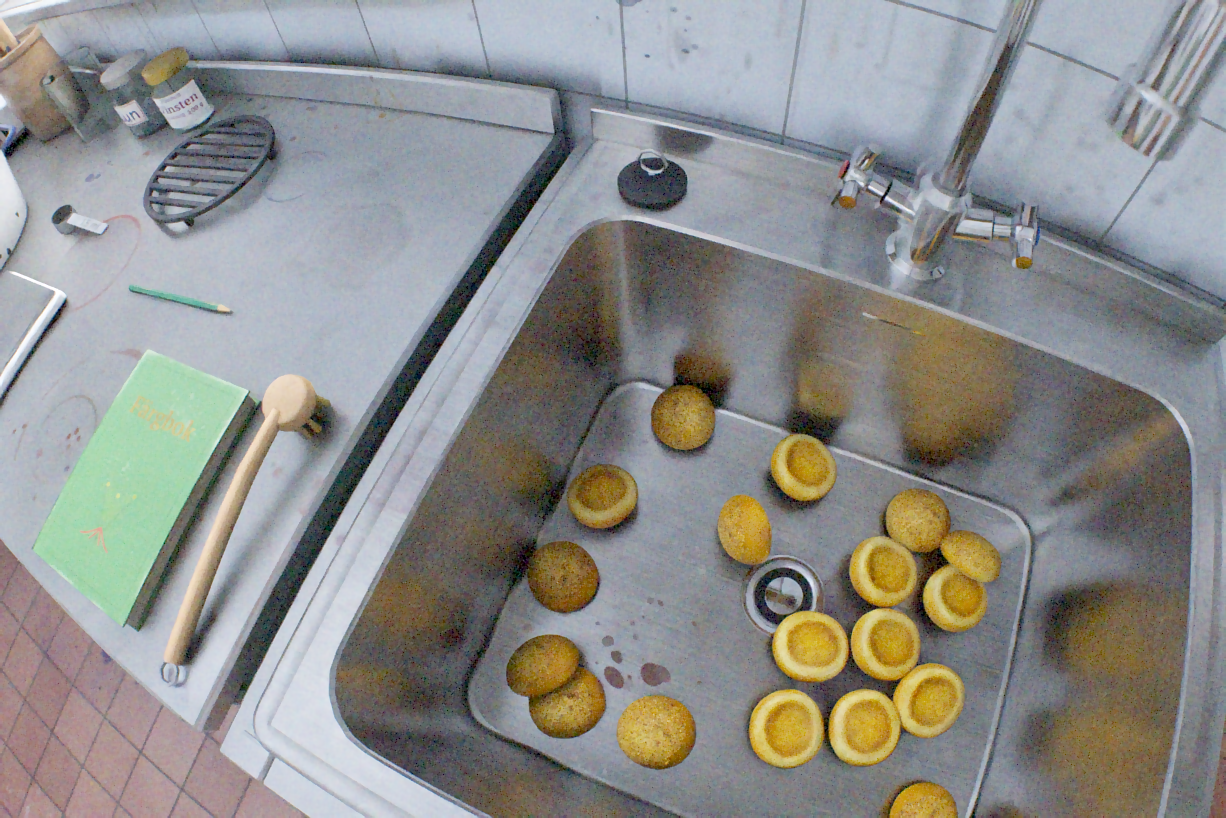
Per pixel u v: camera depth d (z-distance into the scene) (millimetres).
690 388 699
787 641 566
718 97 504
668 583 637
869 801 516
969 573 558
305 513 421
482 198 554
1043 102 370
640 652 606
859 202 512
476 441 472
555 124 576
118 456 432
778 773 539
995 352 469
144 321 525
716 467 694
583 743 567
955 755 526
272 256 545
